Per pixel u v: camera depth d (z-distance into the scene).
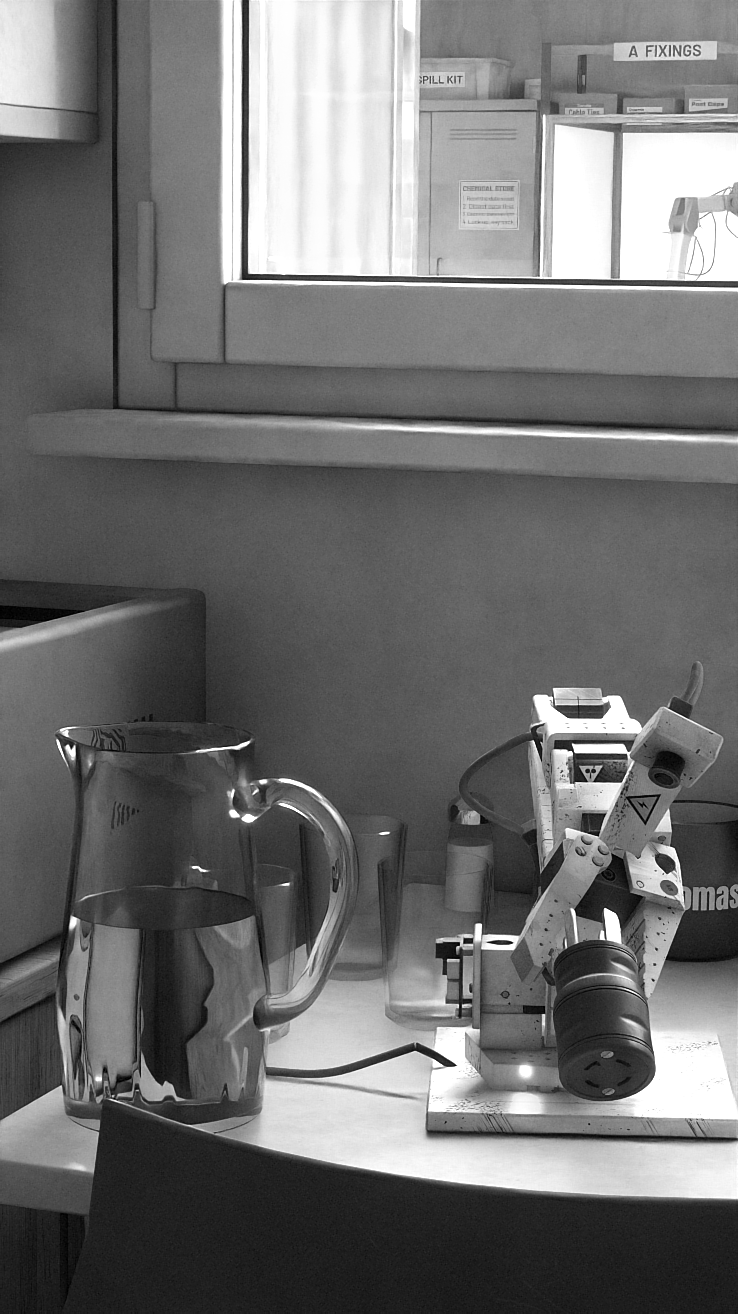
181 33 2.108
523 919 2.032
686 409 2.029
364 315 2.085
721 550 2.030
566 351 2.033
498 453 1.985
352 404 2.121
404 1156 1.504
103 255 2.176
